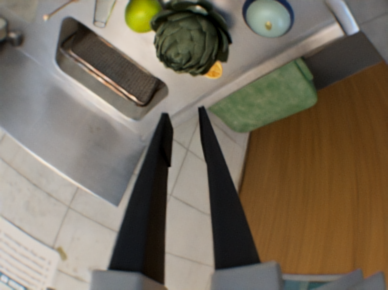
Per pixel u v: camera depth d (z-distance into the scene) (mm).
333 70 814
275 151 921
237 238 59
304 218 614
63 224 479
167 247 666
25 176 438
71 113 553
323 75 866
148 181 85
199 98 452
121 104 622
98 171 571
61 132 521
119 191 597
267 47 307
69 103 554
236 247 57
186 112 488
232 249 57
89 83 566
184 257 694
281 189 775
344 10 175
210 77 400
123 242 64
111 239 558
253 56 333
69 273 438
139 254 60
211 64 291
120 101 622
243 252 55
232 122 852
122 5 302
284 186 771
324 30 220
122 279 51
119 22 338
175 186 754
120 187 602
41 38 401
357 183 500
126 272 53
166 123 117
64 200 502
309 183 675
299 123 875
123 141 647
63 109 538
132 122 637
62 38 422
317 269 461
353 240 416
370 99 567
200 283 699
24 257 362
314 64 964
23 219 401
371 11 572
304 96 621
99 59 597
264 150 989
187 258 700
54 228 457
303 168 735
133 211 74
